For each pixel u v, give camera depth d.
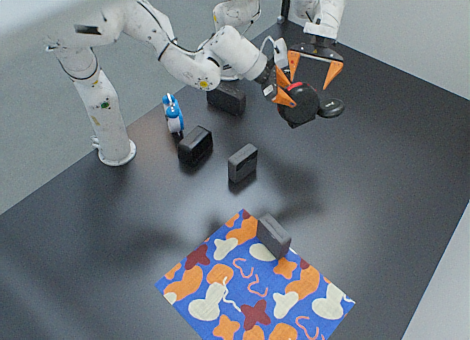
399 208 1.274
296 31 1.915
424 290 1.100
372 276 1.119
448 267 0.995
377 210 1.265
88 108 1.136
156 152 1.379
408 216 1.255
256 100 1.578
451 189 1.333
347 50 1.832
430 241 1.201
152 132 1.440
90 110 1.141
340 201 1.281
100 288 1.063
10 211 1.202
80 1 0.213
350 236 1.199
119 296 1.051
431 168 1.390
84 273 1.088
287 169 1.357
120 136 1.269
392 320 1.043
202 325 1.011
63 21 0.211
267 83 0.982
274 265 1.126
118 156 1.322
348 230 1.213
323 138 1.460
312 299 1.067
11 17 0.195
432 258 1.164
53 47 0.941
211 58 0.949
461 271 0.845
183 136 1.434
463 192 1.328
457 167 1.398
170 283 1.078
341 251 1.166
